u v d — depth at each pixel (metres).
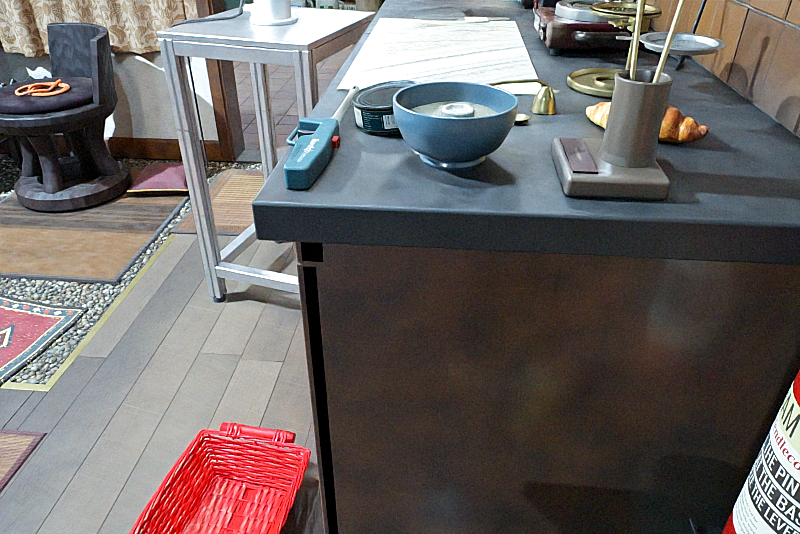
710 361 0.601
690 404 0.633
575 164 0.543
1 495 1.325
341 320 0.614
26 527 1.259
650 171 0.536
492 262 0.562
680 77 0.876
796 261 0.512
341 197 0.535
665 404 0.636
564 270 0.560
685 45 0.647
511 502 0.743
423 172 0.582
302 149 0.573
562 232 0.517
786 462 0.451
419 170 0.586
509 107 0.595
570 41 0.960
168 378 1.640
